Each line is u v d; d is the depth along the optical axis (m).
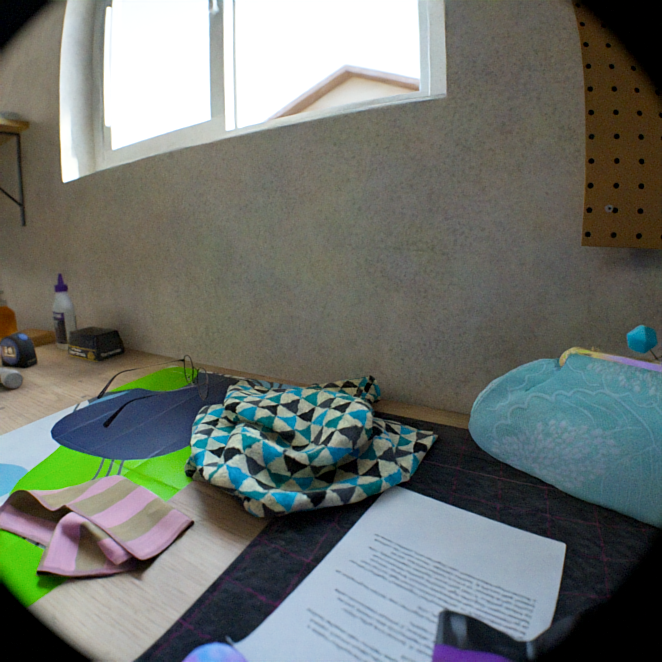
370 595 0.211
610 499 0.254
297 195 0.530
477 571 0.223
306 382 0.584
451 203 0.432
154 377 0.612
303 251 0.542
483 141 0.401
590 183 0.339
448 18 0.388
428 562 0.234
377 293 0.498
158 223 0.684
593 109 0.323
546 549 0.234
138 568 0.233
